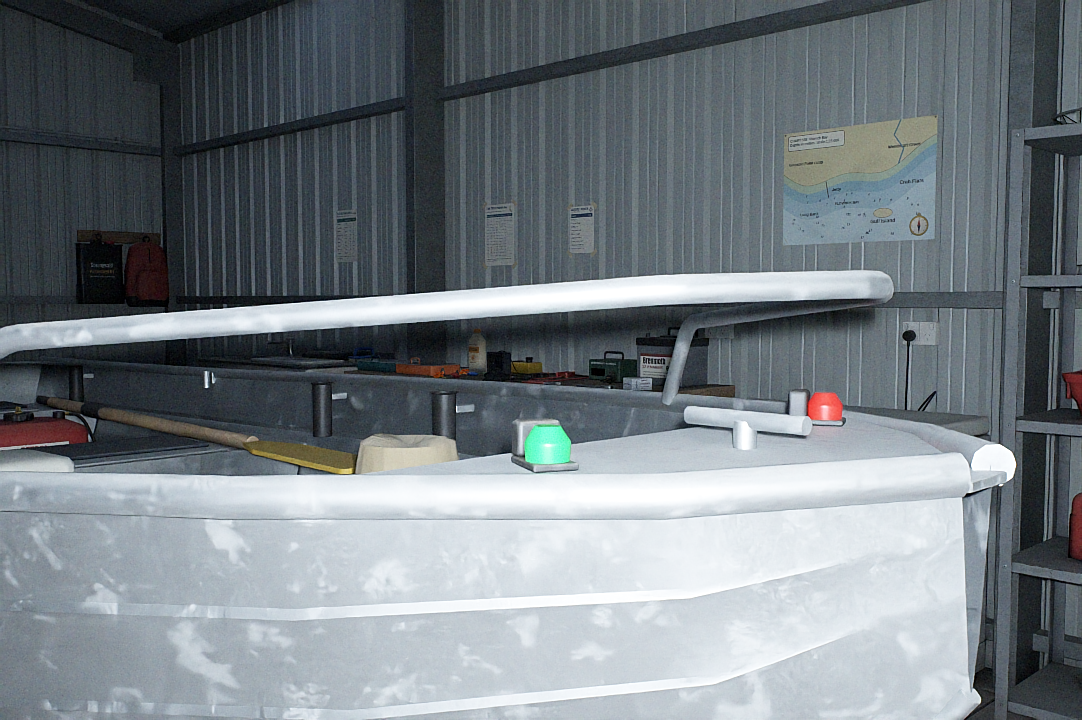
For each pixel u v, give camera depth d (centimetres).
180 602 84.5
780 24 391.5
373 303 79.0
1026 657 333.7
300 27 630.9
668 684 77.9
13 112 677.7
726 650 76.3
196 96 726.0
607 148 463.6
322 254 625.5
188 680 89.3
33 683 96.7
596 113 467.2
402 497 73.0
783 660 76.7
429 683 82.0
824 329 392.2
